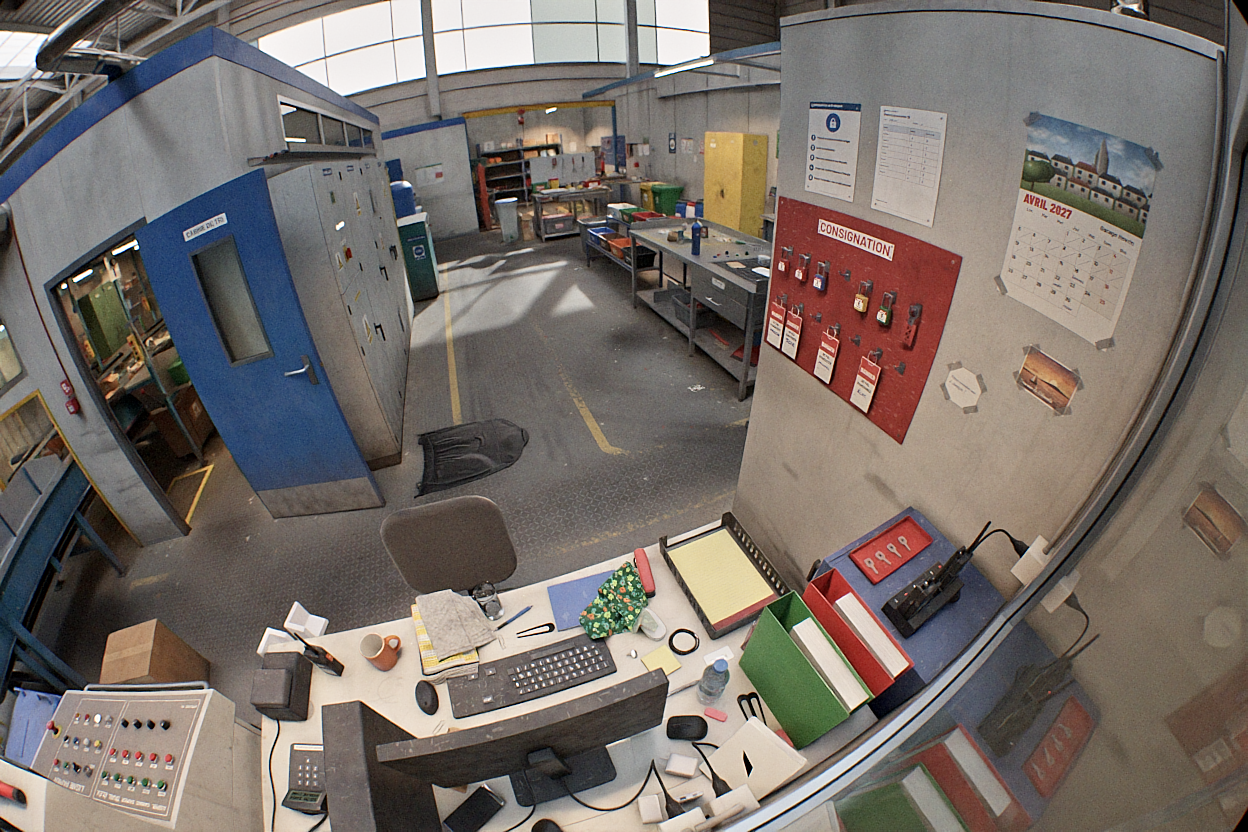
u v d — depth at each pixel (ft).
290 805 1.798
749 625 3.501
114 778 0.921
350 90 27.304
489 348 13.513
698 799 2.314
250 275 4.889
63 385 3.914
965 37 1.662
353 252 7.735
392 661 3.153
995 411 2.604
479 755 1.849
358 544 7.222
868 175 3.139
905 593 2.712
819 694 2.166
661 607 3.728
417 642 3.411
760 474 6.352
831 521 4.953
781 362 5.244
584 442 9.517
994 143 1.914
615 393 11.040
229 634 5.234
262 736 2.360
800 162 3.856
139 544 6.337
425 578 4.373
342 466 7.245
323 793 2.018
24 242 2.213
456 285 19.331
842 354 4.177
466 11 26.948
